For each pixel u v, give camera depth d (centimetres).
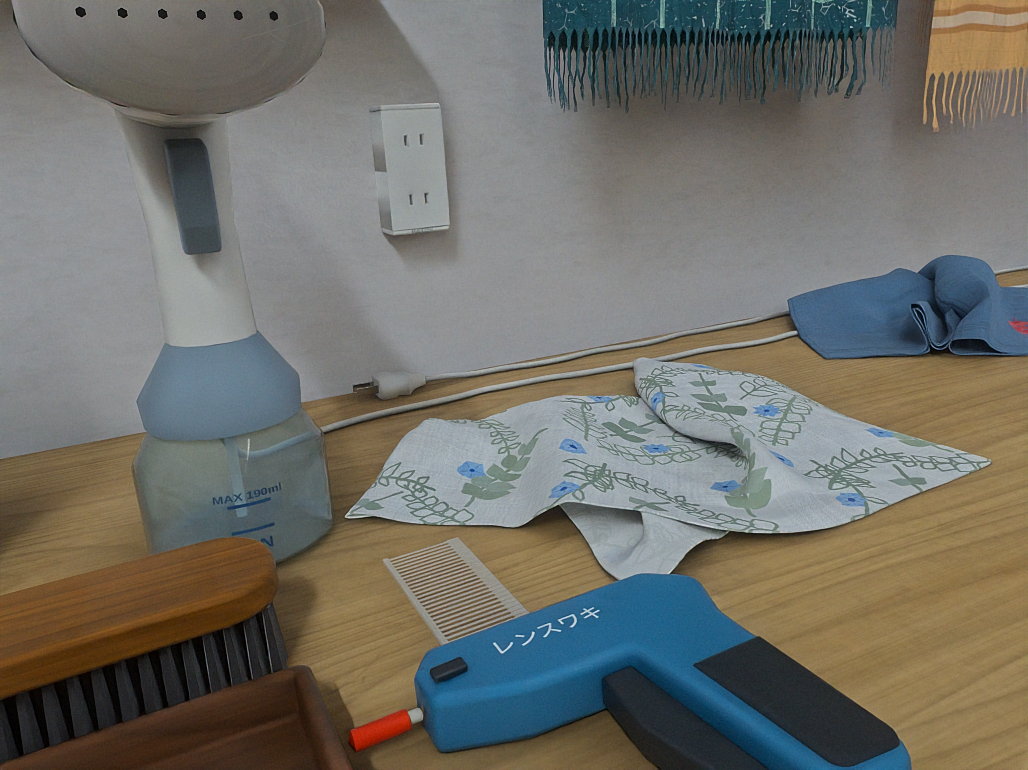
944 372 63.1
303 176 62.7
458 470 48.5
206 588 30.2
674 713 25.8
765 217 83.9
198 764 26.9
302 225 63.5
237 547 33.1
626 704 26.4
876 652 31.3
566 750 27.2
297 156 62.2
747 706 25.1
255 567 31.4
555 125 71.0
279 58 29.6
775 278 86.5
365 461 52.1
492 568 38.6
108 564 41.2
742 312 85.6
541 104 70.0
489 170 69.3
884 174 89.8
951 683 29.5
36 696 28.6
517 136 69.7
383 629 34.3
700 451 50.1
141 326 60.2
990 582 35.5
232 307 38.5
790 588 35.7
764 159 82.0
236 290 38.7
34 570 41.1
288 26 29.4
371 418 59.6
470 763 26.9
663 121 75.8
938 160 93.0
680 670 26.9
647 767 26.3
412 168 63.2
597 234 75.5
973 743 26.8
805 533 40.2
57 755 25.5
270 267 63.2
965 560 37.2
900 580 35.9
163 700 30.6
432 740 27.3
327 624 34.9
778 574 36.8
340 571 39.1
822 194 86.6
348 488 48.3
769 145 81.9
